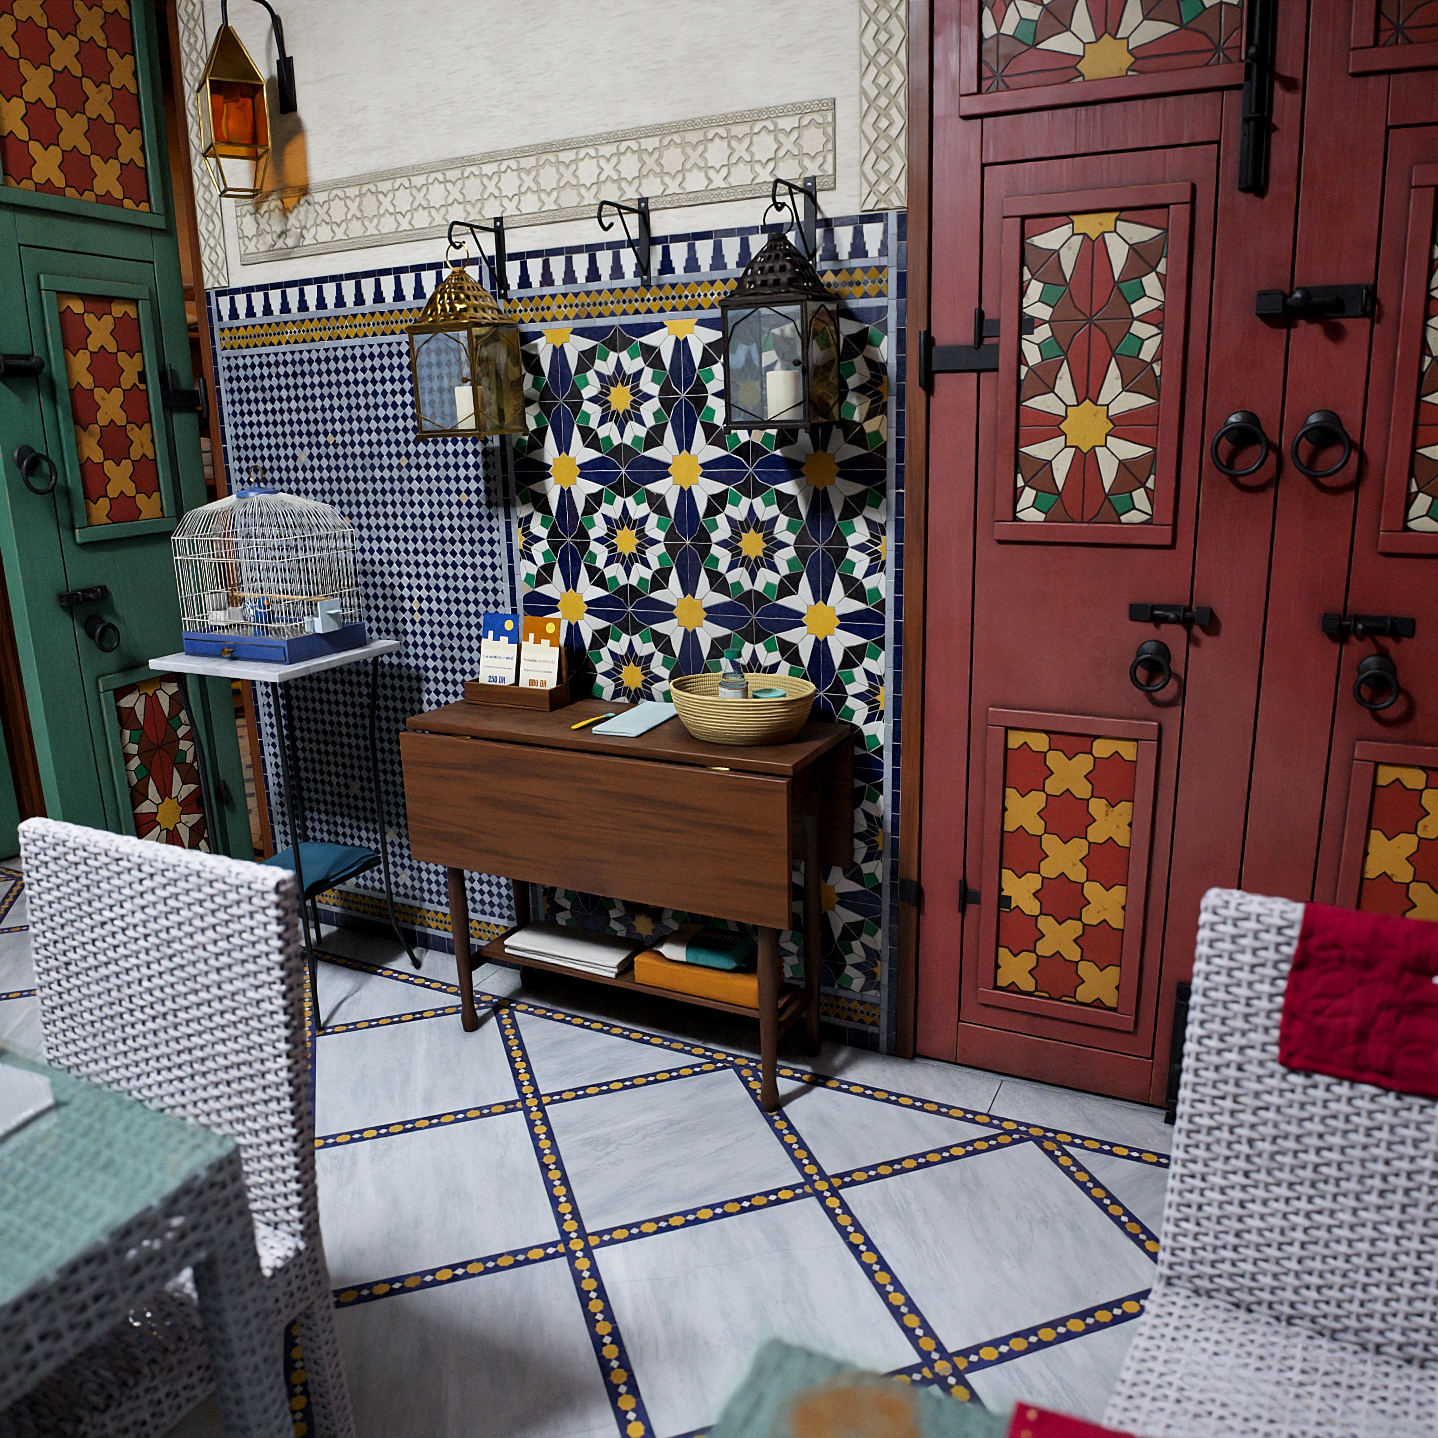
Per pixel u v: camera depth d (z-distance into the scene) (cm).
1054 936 223.9
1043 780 217.5
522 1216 197.9
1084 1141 214.5
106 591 266.8
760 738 214.1
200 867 125.9
